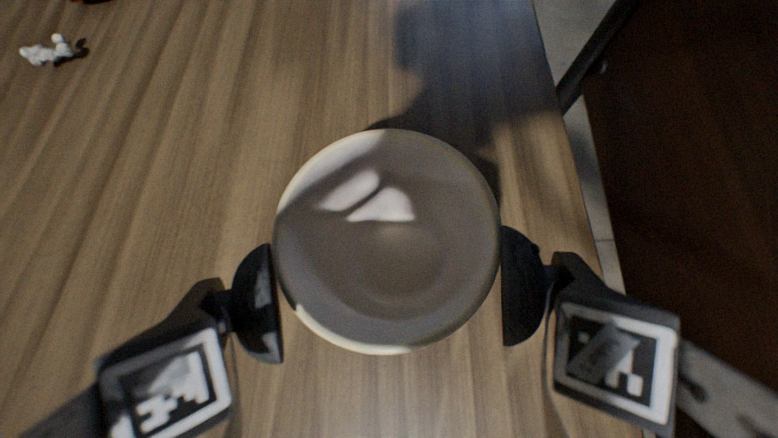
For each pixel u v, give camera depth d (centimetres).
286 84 23.7
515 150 19.7
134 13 28.8
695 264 15.4
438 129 20.9
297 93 23.2
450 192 12.2
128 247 19.6
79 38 28.2
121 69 26.0
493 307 16.3
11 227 21.1
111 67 26.3
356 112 22.0
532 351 15.4
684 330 15.9
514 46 23.0
